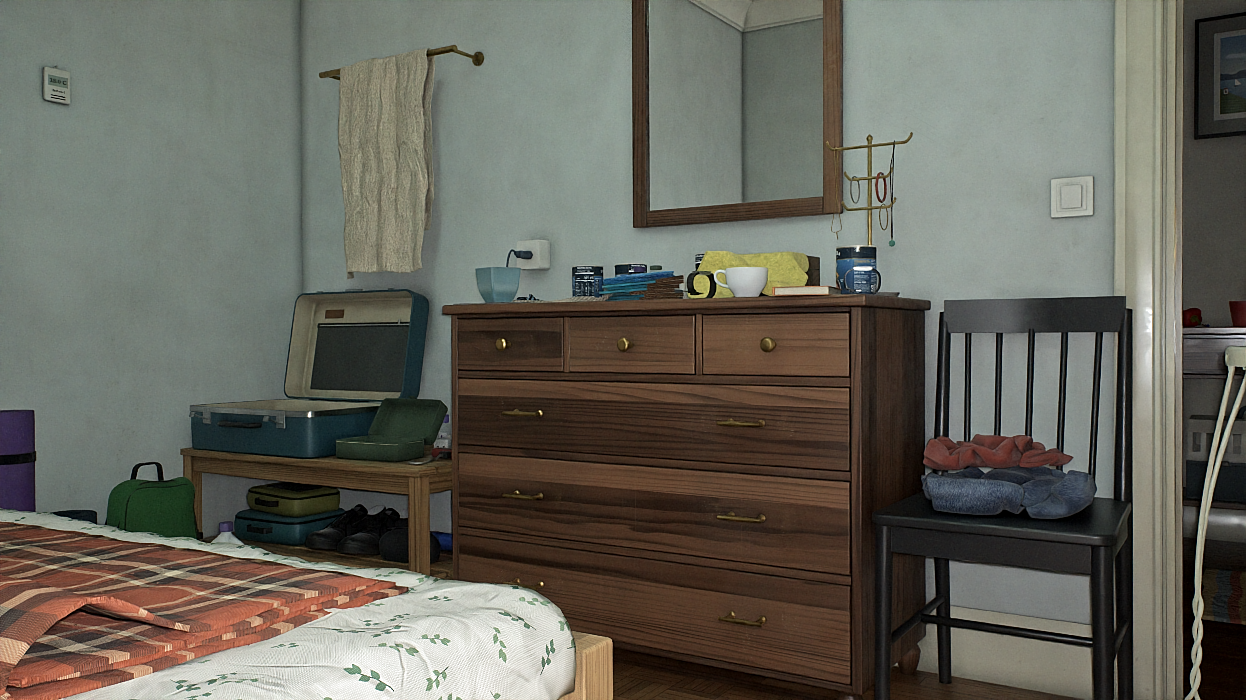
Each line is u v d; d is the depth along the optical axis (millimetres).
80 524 1341
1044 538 1773
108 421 2959
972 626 2070
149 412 3068
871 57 2461
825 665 2034
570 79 2938
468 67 3143
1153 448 2135
